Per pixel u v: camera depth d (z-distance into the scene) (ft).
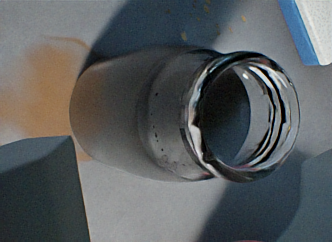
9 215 0.299
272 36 1.120
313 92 1.178
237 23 1.080
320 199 0.231
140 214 1.008
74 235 0.392
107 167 0.974
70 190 0.390
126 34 0.976
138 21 0.985
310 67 1.170
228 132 0.698
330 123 1.205
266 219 1.139
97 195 0.969
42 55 0.910
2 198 0.292
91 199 0.964
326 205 0.225
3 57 0.881
